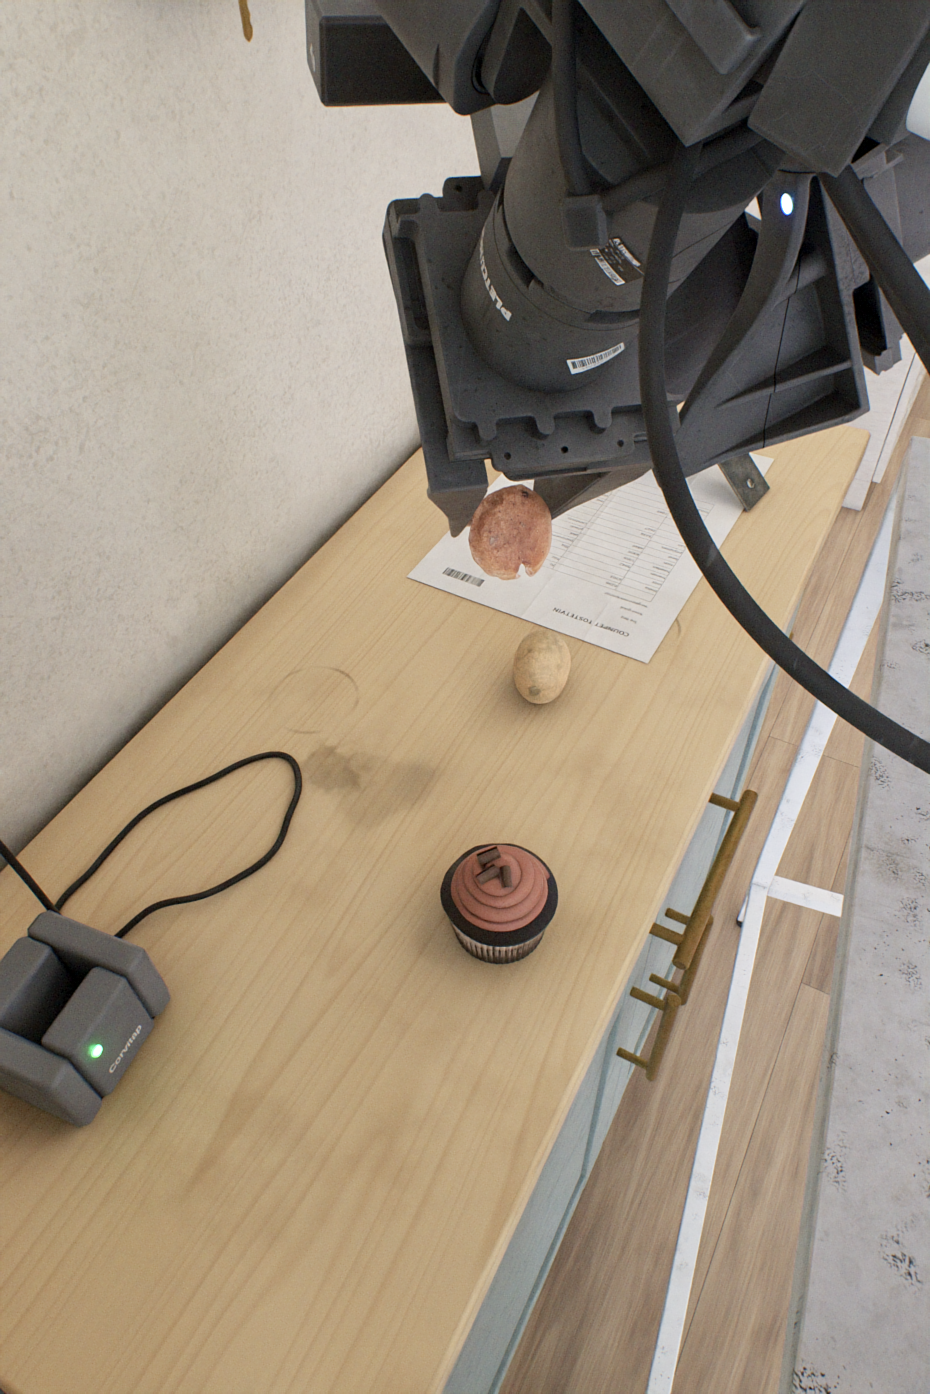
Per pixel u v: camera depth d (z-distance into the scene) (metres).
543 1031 0.516
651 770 0.633
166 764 0.652
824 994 1.415
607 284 0.242
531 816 0.611
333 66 0.294
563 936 0.554
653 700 0.675
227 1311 0.434
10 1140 0.488
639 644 0.711
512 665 0.703
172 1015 0.530
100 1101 0.491
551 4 0.204
